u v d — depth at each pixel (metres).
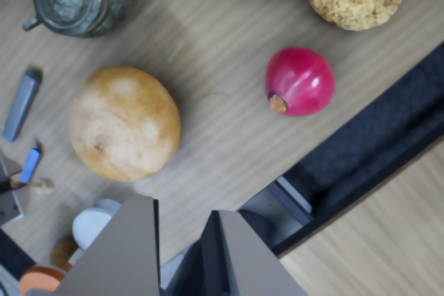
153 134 0.501
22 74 0.606
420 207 0.562
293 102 0.472
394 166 0.581
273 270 0.125
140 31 0.551
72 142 0.525
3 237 1.979
